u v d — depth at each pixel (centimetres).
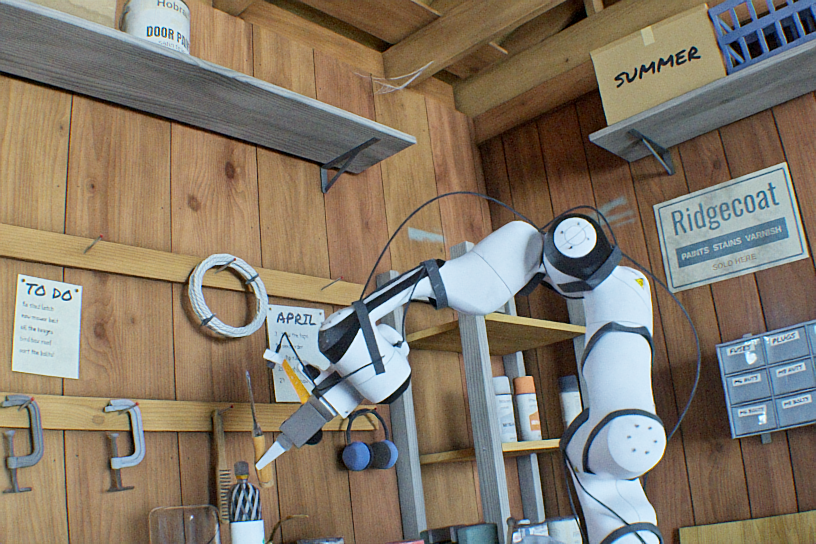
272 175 212.3
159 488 160.9
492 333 225.9
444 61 256.6
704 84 205.3
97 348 159.6
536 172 276.1
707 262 225.7
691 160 233.8
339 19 263.7
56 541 140.0
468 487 236.5
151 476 160.3
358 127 205.4
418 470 213.0
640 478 231.2
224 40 212.4
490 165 291.7
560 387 236.9
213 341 182.9
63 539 141.2
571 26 273.5
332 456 200.0
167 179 185.5
